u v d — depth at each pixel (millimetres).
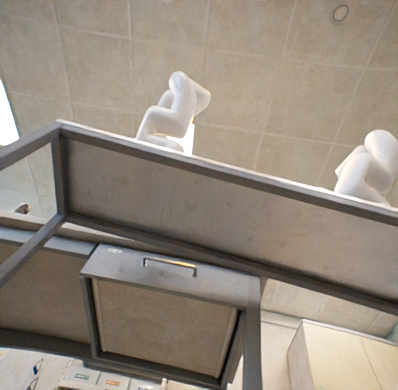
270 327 3569
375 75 2159
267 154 2620
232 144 2624
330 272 773
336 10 1966
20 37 2453
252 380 638
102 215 804
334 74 2194
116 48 2357
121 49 2354
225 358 1027
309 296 3504
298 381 2871
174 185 709
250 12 2076
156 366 1064
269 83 2300
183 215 755
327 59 2150
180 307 868
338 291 774
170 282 833
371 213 631
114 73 2466
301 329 3000
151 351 1030
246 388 623
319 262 761
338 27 2044
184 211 748
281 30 2102
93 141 652
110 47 2361
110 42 2341
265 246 764
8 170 3242
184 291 812
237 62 2258
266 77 2280
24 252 668
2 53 2552
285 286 3485
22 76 2626
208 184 691
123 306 915
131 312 925
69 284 1100
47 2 2282
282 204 686
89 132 658
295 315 3730
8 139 3001
